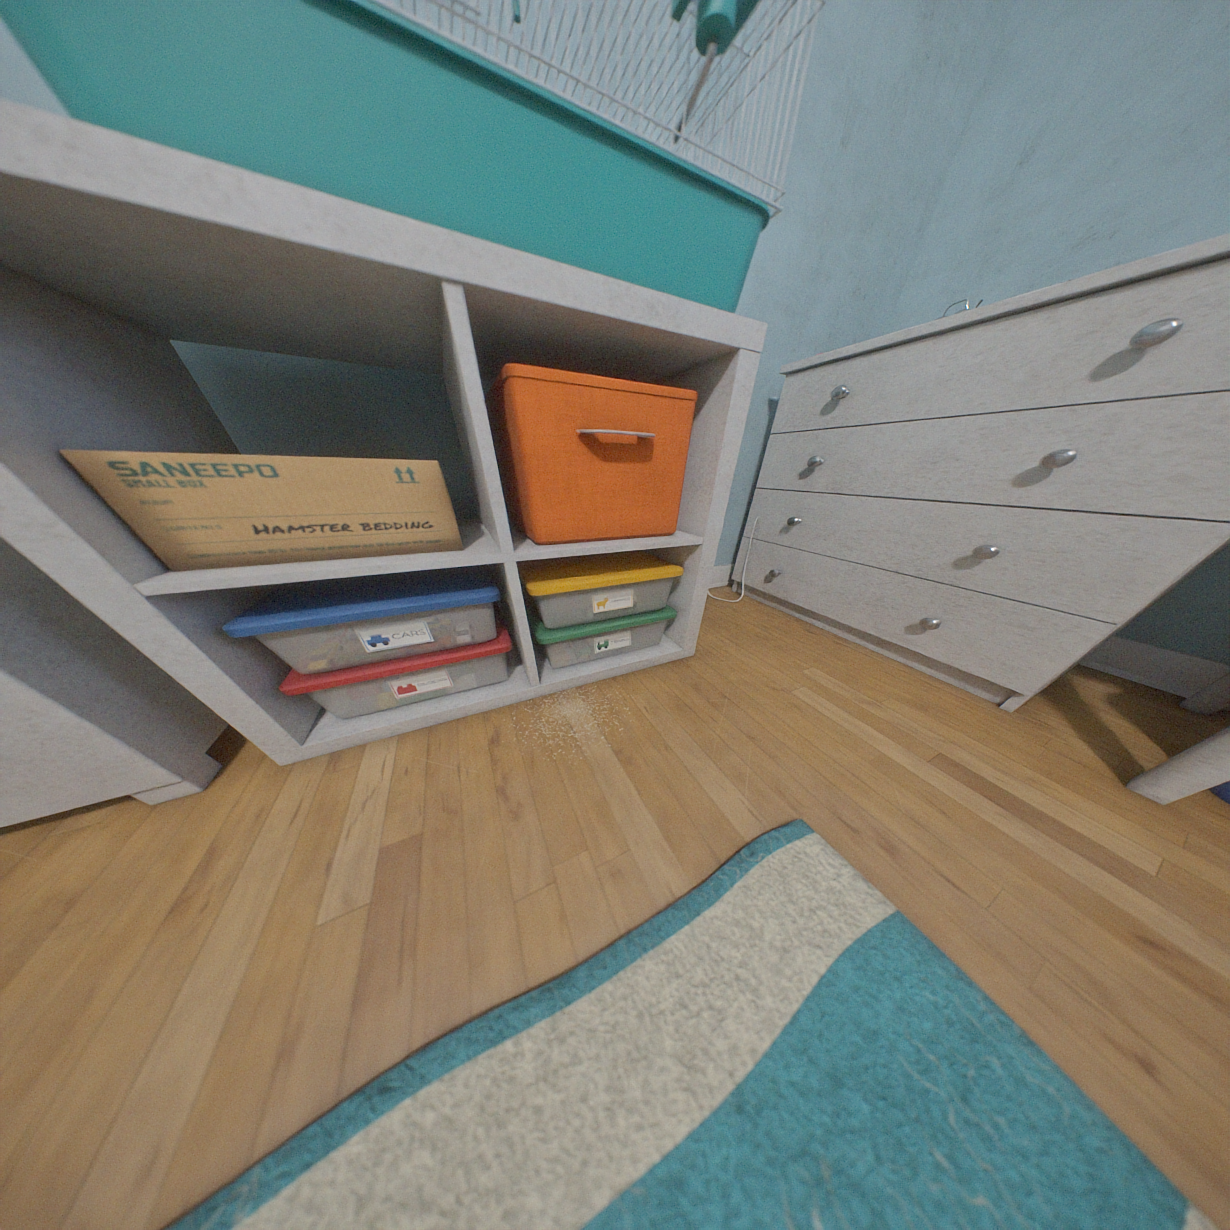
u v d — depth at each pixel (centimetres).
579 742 53.0
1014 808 44.1
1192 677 66.8
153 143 20.7
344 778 46.0
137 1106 22.4
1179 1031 26.5
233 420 52.7
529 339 41.3
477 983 28.1
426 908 32.7
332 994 27.3
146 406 37.7
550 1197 19.5
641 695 64.4
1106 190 62.9
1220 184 54.4
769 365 87.2
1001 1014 26.6
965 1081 23.6
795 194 68.3
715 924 31.5
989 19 65.9
